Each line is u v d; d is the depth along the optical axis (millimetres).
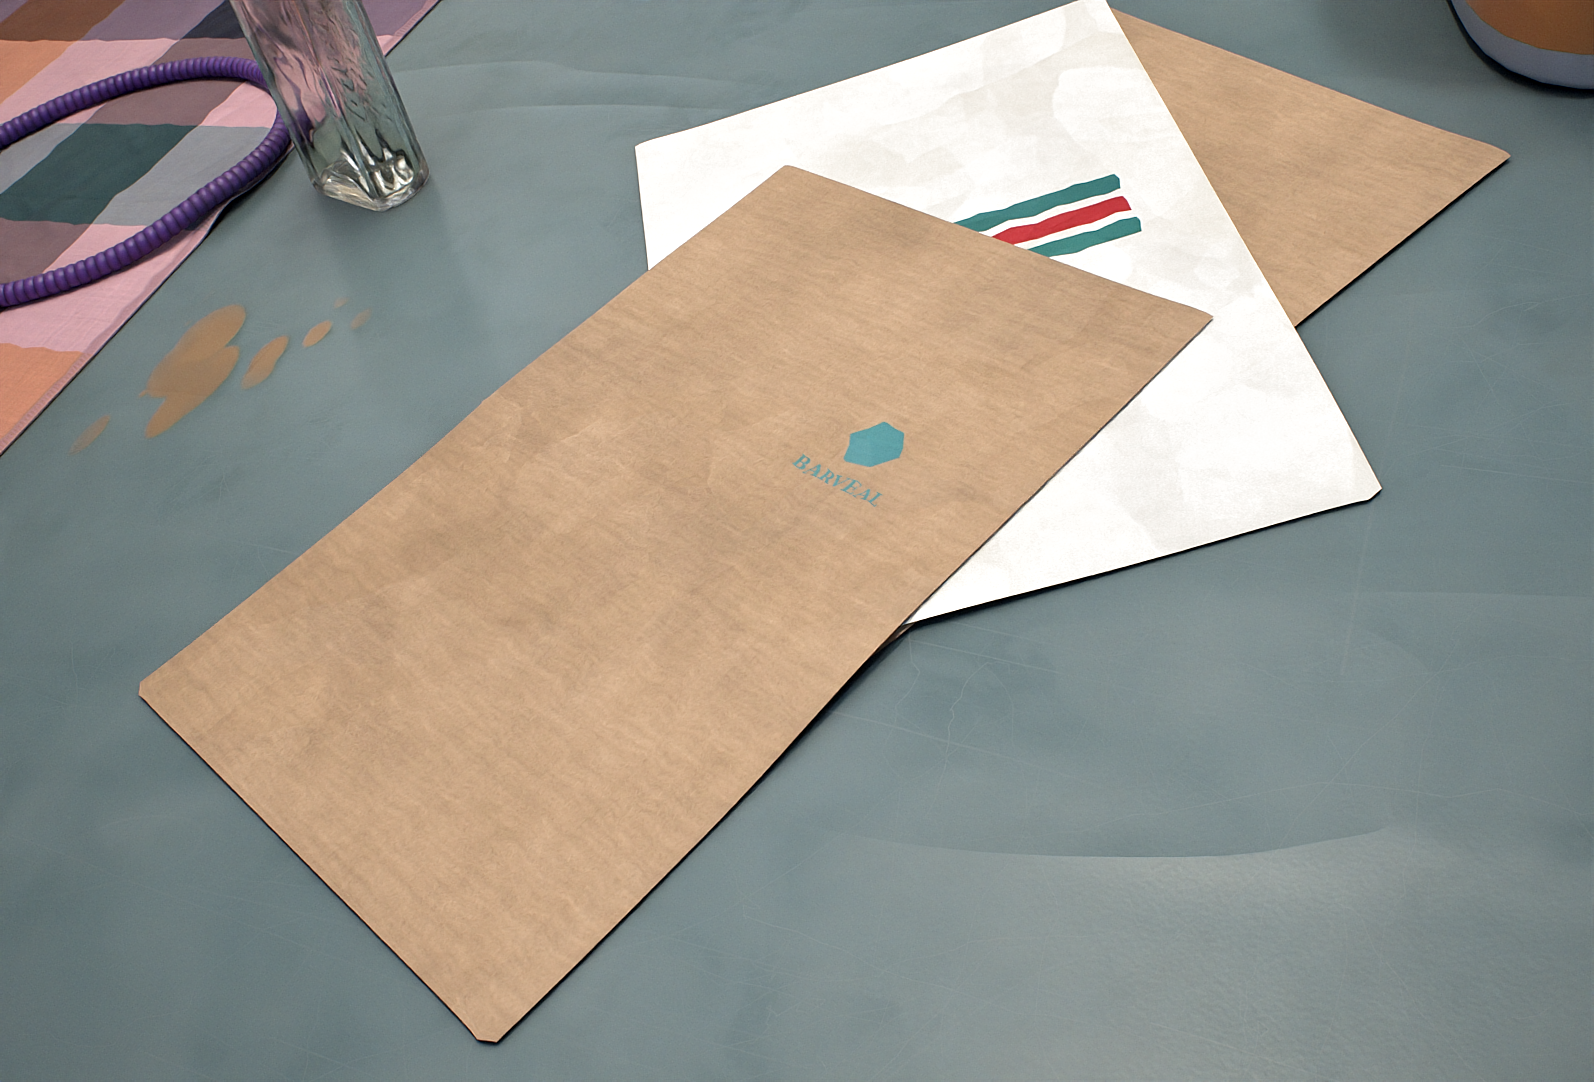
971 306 450
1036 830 332
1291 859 313
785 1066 310
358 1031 339
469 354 498
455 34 657
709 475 426
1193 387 408
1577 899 294
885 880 333
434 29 664
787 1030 315
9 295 581
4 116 707
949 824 338
